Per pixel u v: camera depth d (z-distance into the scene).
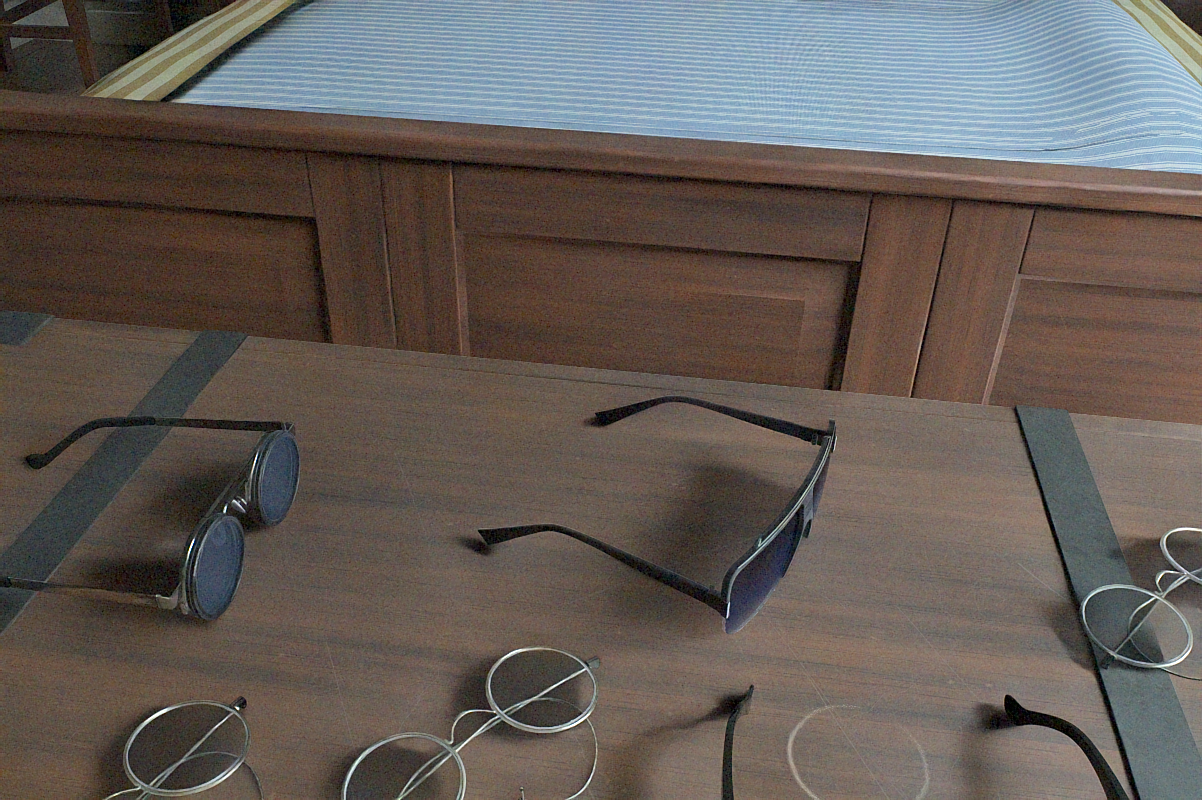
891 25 1.311
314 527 0.577
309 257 0.922
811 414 0.674
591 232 0.865
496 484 0.610
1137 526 0.591
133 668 0.493
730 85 1.110
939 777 0.453
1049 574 0.557
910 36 1.272
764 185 0.822
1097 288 0.836
